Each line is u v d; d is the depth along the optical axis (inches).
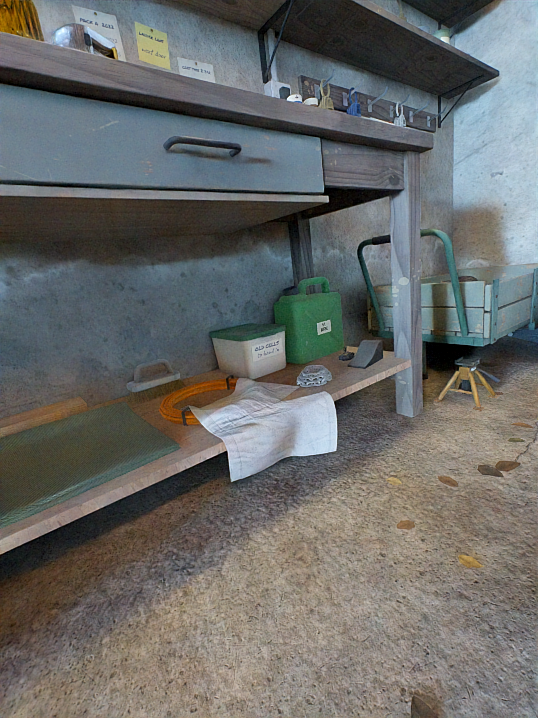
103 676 18.67
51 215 22.74
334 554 24.51
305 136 27.73
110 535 29.21
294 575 23.24
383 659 17.82
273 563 24.39
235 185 24.56
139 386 37.33
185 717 16.49
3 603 23.98
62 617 22.37
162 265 42.44
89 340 38.62
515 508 26.68
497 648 17.71
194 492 33.62
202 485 34.59
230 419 29.60
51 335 36.40
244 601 21.86
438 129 74.10
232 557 25.35
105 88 18.34
